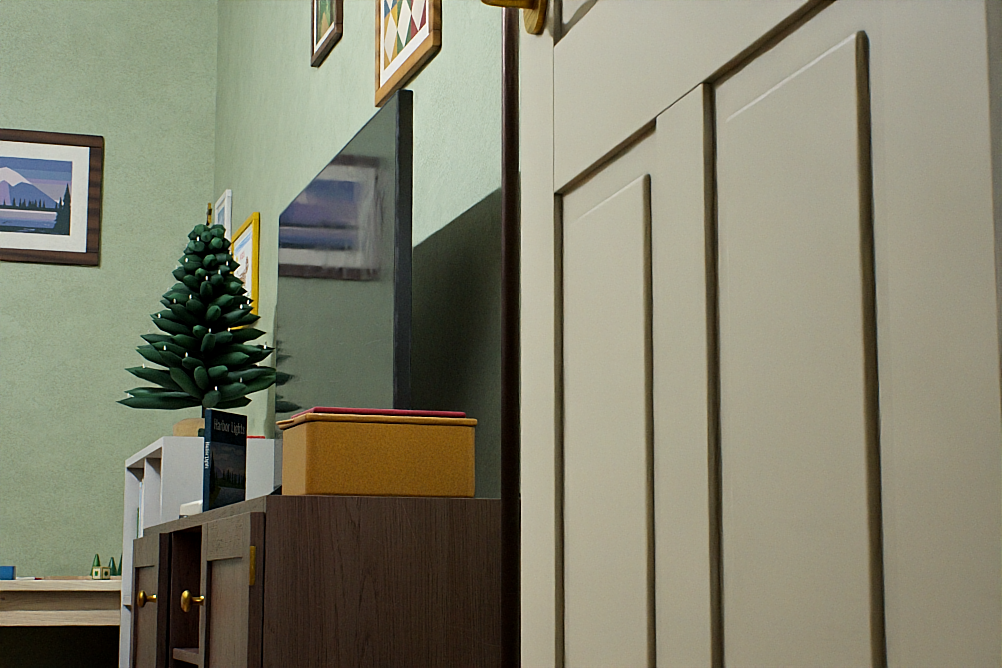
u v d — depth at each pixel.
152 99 5.838
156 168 5.811
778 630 1.135
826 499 1.074
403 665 2.383
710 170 1.292
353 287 2.945
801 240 1.123
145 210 5.782
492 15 2.935
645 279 1.415
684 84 1.335
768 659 1.149
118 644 5.572
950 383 0.930
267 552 2.349
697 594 1.270
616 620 1.447
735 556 1.209
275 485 3.528
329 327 3.111
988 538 0.887
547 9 1.709
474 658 2.414
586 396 1.548
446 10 3.209
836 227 1.075
